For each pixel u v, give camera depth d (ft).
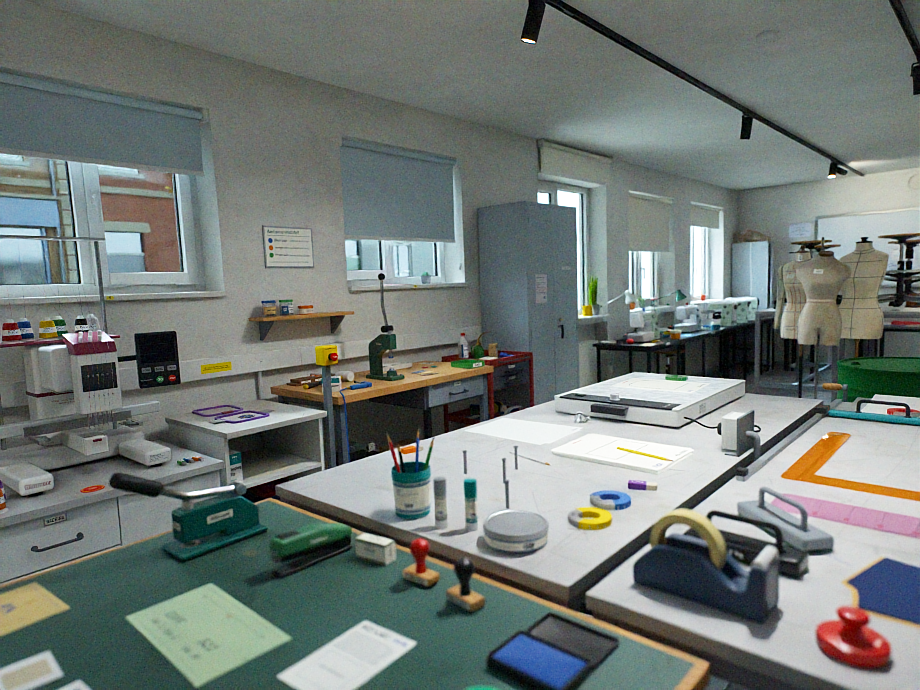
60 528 6.877
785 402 7.126
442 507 3.812
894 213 25.939
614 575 3.147
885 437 5.531
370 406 13.020
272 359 11.053
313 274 11.818
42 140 8.638
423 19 9.208
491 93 12.894
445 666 2.563
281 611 3.051
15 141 8.418
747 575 2.866
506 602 3.047
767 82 13.000
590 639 2.698
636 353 22.583
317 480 4.877
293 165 11.401
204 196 10.600
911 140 19.812
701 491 4.375
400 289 13.532
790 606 2.813
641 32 10.036
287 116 11.272
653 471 4.732
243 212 10.697
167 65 9.673
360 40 9.900
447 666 2.562
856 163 23.643
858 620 2.420
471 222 15.233
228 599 3.183
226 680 2.537
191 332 10.099
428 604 3.056
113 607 3.171
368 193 12.972
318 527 3.572
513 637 2.676
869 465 4.767
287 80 11.247
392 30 9.559
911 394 9.483
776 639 2.567
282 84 11.174
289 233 11.363
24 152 8.479
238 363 10.567
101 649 2.804
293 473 9.301
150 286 10.223
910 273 17.921
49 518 6.793
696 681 2.426
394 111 13.201
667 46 10.696
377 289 12.912
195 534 3.763
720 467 4.830
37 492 7.049
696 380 7.640
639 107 14.433
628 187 21.402
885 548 3.364
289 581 3.356
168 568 3.583
